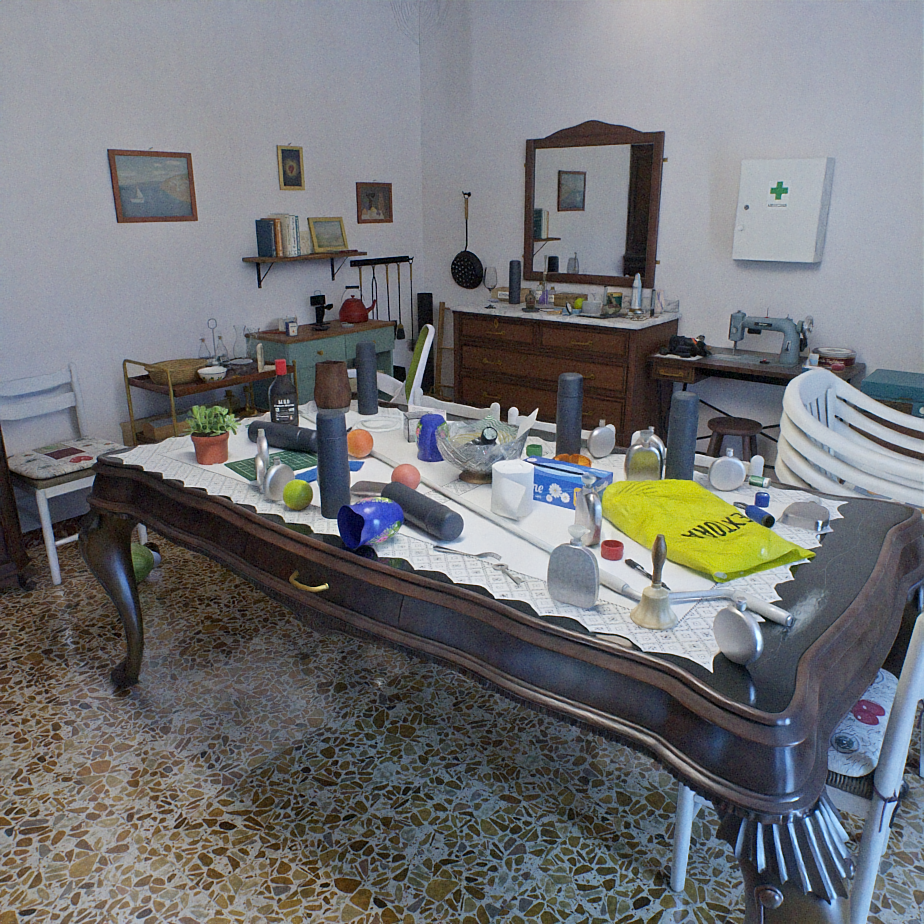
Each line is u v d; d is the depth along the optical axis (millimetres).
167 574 3298
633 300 4225
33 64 3199
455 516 1663
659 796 2056
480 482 2024
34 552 3512
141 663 2662
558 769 2156
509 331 4328
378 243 4904
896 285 3535
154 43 3569
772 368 3580
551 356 4189
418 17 4802
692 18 3803
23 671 2620
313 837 1930
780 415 4007
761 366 3624
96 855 1880
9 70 3136
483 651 1437
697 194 3996
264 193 4181
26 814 2008
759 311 3945
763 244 3711
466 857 1869
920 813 1995
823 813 1156
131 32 3479
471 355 4540
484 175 4782
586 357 4060
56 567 3187
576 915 1716
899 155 3406
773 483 2024
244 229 4127
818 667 1263
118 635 2835
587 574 1380
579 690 1319
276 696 2481
